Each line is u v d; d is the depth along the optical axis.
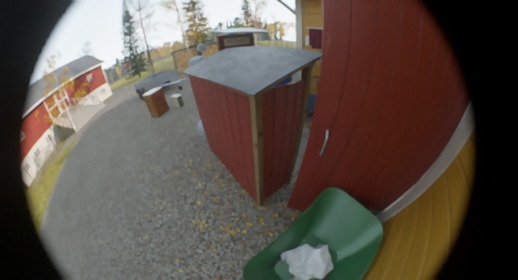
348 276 0.423
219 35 1.485
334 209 0.796
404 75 0.252
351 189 0.789
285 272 0.641
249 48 1.046
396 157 0.477
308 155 0.765
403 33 0.150
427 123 0.267
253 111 0.641
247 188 1.383
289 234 0.697
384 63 0.284
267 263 0.662
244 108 0.696
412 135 0.357
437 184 0.229
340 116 0.533
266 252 0.621
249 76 0.616
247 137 0.828
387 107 0.381
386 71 0.298
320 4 1.141
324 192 0.822
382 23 0.184
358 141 0.560
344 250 0.639
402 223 0.414
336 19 0.276
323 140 0.657
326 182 0.851
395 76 0.283
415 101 0.272
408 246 0.235
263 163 0.941
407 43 0.163
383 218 0.698
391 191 0.618
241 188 1.548
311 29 1.353
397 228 0.436
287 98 0.738
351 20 0.251
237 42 1.747
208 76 0.806
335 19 0.278
